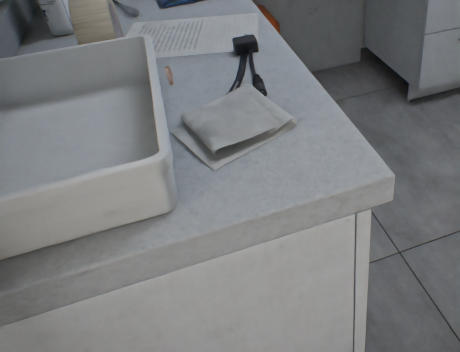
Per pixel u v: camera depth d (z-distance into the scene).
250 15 0.825
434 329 1.174
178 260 0.393
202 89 0.600
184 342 0.460
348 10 2.300
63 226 0.371
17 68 0.556
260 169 0.453
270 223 0.409
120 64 0.600
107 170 0.356
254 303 0.467
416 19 1.880
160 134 0.394
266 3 2.120
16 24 0.770
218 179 0.444
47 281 0.354
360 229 0.466
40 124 0.539
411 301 1.246
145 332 0.429
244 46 0.676
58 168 0.465
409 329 1.178
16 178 0.455
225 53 0.692
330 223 0.440
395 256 1.377
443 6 1.808
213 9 0.864
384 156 1.788
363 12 2.352
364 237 0.476
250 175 0.446
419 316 1.207
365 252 0.492
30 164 0.473
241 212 0.404
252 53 0.674
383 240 1.431
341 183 0.430
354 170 0.445
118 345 0.426
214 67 0.653
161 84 0.617
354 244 0.474
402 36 2.026
